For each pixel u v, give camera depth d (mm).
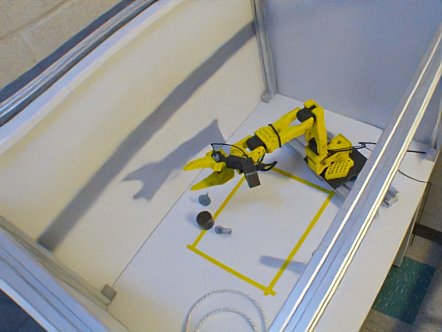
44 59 683
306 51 1170
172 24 844
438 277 1711
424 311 1605
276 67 1283
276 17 1128
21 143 571
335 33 1070
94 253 816
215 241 999
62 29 699
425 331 1541
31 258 342
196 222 1038
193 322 847
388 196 1029
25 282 324
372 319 1598
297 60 1215
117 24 663
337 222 371
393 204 1059
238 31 1093
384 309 1626
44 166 629
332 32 1072
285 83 1318
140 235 970
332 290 344
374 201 385
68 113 652
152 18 636
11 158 561
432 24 903
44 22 655
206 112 1089
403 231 1002
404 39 975
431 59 546
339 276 343
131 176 881
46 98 498
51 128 623
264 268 947
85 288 781
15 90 646
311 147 993
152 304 873
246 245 991
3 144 443
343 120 1276
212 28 983
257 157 820
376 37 1014
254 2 1091
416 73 514
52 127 625
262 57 1241
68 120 657
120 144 816
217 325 844
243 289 909
